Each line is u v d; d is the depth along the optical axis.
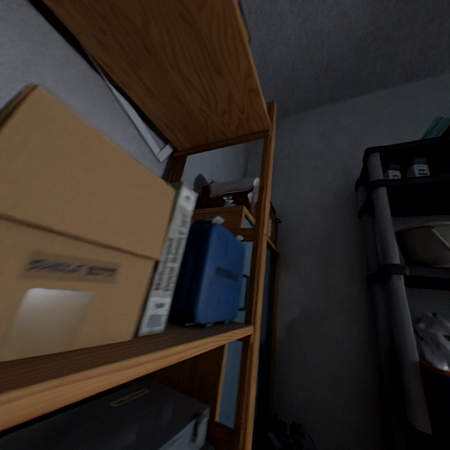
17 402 0.103
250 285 0.516
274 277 1.317
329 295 1.196
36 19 0.486
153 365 0.187
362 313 1.094
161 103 0.671
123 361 0.160
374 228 1.245
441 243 0.734
